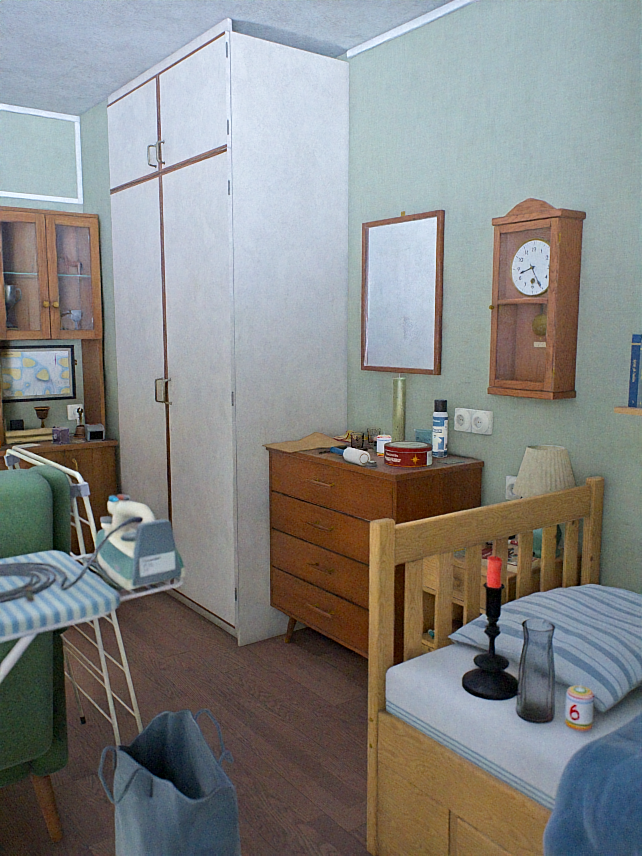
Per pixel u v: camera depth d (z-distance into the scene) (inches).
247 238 117.40
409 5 107.02
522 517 83.93
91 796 85.41
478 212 105.74
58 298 153.94
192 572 135.61
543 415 99.81
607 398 92.02
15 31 116.38
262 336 121.08
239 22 112.97
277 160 119.01
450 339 112.06
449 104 108.35
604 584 94.55
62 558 60.11
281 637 129.11
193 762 68.79
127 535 56.62
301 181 122.14
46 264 151.61
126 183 144.34
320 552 113.60
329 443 121.90
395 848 73.07
